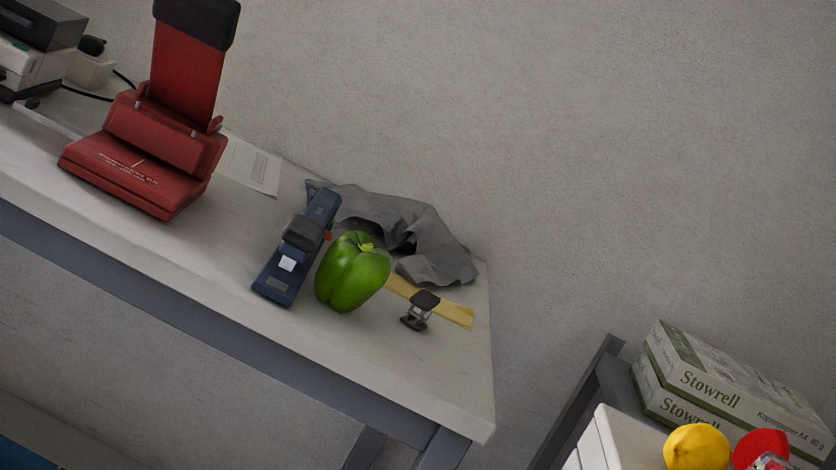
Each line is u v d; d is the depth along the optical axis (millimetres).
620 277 1970
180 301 1258
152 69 1383
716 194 1930
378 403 1278
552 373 2015
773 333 1984
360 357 1237
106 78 1754
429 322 1478
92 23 1897
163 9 1245
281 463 2074
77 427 2073
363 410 1281
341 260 1307
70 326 2027
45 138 1382
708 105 1895
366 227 1733
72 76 1694
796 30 1858
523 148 1924
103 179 1301
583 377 1982
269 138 1934
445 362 1362
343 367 1238
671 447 955
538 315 1991
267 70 1907
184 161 1402
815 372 1999
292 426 2055
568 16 1869
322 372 1272
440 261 1736
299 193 1759
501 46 1885
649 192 1933
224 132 1885
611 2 1861
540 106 1906
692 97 1893
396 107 1915
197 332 1266
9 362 2048
